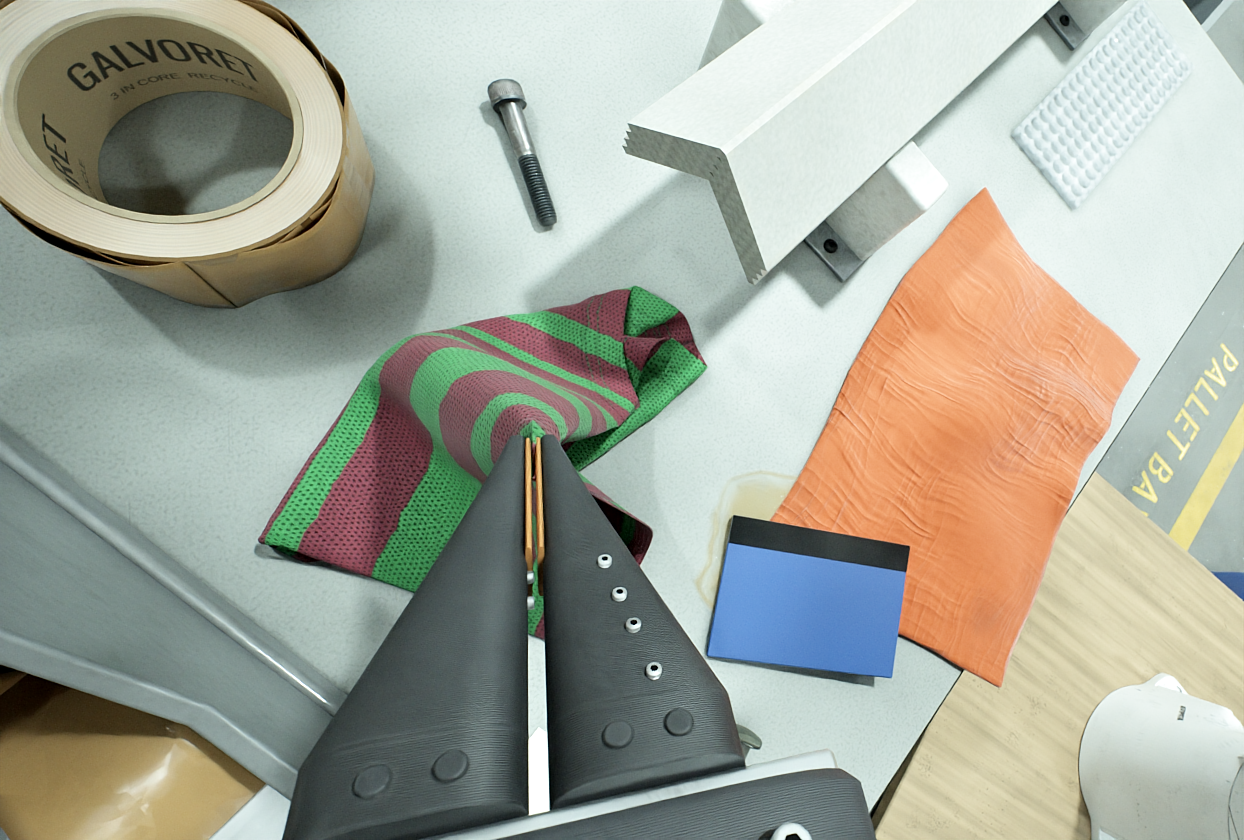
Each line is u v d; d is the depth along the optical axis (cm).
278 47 26.0
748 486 35.5
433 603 11.9
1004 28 33.5
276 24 26.1
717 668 33.6
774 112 24.3
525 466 15.6
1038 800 62.2
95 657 18.2
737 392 36.1
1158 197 51.3
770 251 27.0
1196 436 177.6
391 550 28.7
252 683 23.3
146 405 26.6
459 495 29.4
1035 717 63.4
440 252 31.5
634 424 33.0
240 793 21.6
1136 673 68.8
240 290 27.1
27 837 19.6
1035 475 42.2
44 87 23.9
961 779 59.5
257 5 26.1
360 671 28.0
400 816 9.1
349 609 28.2
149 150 27.8
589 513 14.6
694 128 24.6
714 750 10.8
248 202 24.9
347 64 31.2
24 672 18.3
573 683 11.3
